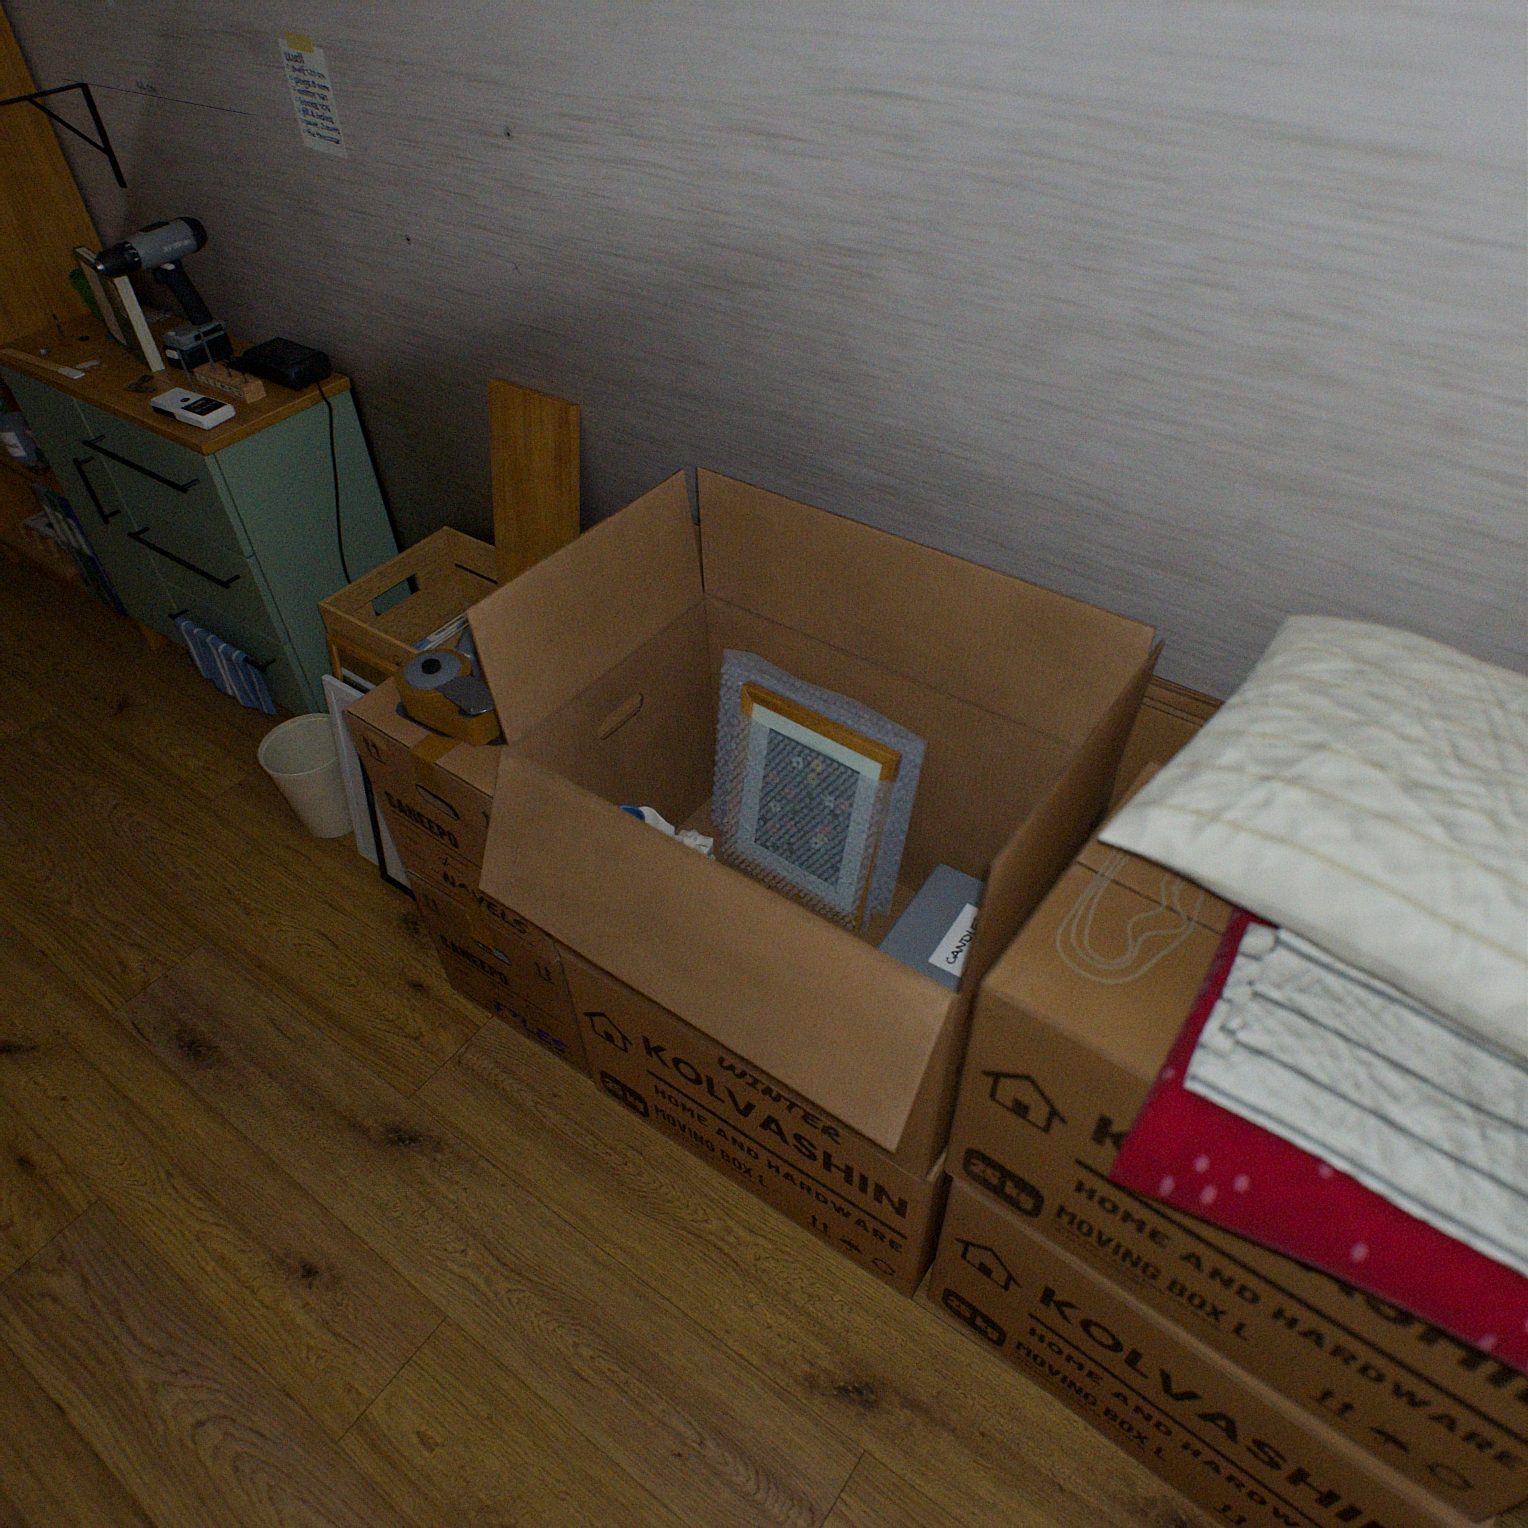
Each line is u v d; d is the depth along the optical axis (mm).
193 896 2101
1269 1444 1137
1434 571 1070
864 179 1180
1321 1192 819
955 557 1183
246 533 1944
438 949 1842
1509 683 897
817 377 1375
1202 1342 1128
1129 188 1028
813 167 1207
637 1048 1564
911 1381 1459
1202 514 1180
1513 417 952
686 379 1508
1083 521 1272
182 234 1900
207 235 1994
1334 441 1054
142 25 1746
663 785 1581
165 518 2077
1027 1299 1319
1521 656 1068
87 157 2080
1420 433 1004
